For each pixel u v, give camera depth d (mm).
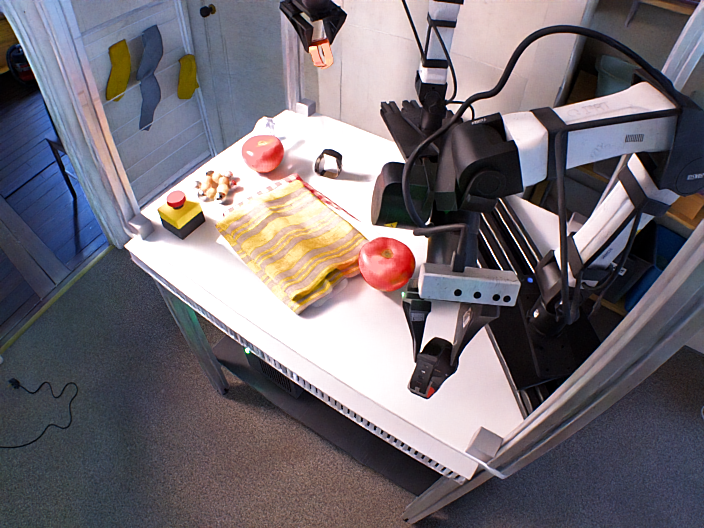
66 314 1710
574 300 453
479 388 657
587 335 669
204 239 842
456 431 611
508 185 408
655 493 1264
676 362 1639
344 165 1008
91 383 1510
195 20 1663
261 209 835
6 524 1120
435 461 586
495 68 1053
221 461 1368
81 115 624
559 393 413
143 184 1944
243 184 954
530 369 629
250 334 712
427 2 1028
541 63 967
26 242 1983
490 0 931
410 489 1127
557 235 887
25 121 2847
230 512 1252
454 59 1103
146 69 1587
